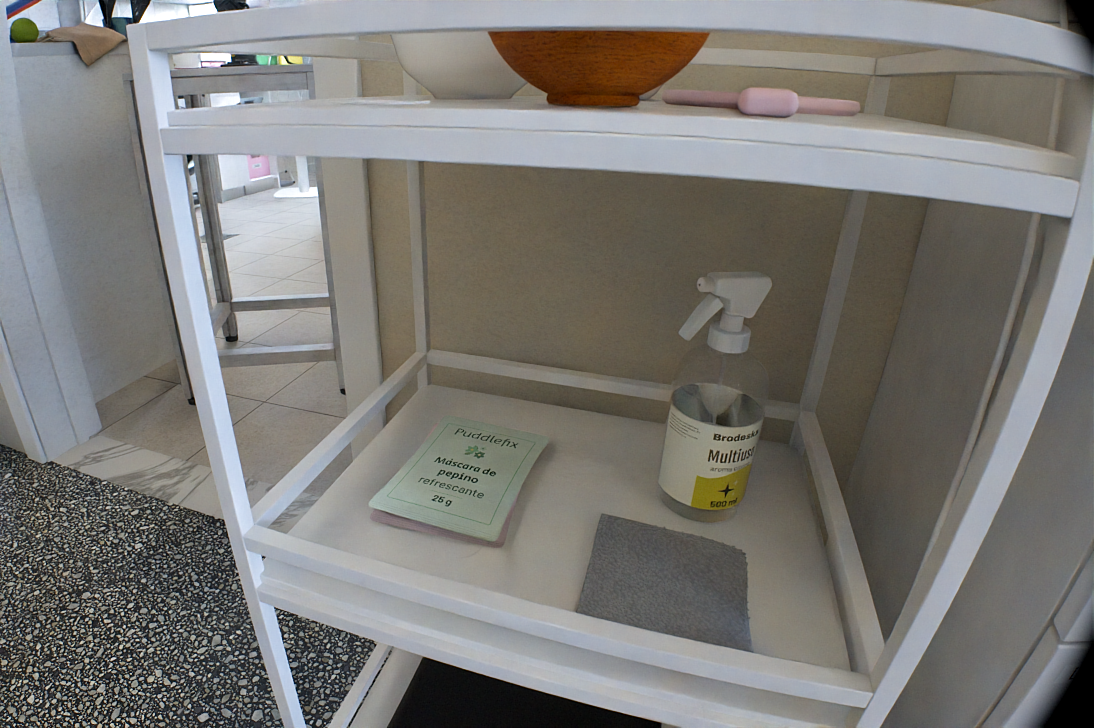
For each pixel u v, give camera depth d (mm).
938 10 174
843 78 519
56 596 899
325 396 1543
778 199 580
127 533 1050
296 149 273
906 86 503
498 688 687
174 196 312
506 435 587
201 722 724
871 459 604
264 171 4475
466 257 716
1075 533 264
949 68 299
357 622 404
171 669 795
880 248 565
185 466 1247
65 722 698
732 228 606
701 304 438
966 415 415
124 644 827
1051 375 205
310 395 1548
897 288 574
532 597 417
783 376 649
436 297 752
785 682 305
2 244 1080
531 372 654
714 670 317
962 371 431
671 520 492
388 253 749
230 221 3498
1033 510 310
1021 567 310
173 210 313
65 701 727
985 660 324
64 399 1256
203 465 1256
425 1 228
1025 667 280
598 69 260
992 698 303
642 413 723
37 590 906
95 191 1403
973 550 242
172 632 855
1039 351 203
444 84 398
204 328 348
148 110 291
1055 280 192
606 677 357
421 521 473
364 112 262
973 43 174
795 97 239
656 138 222
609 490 529
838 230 573
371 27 239
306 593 421
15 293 1122
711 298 433
